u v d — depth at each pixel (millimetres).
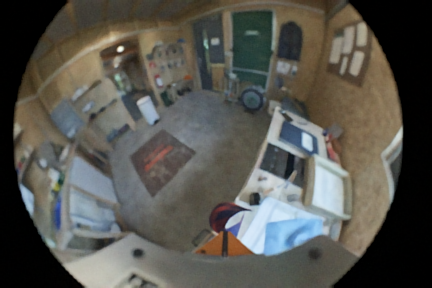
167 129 1796
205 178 1096
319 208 152
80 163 542
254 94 1532
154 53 1583
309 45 566
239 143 1392
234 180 1036
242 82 1962
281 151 400
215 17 1088
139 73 5100
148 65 1701
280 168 344
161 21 1205
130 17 625
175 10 1005
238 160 1208
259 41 1059
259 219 236
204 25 1372
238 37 1207
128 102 3800
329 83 470
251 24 887
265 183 327
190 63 2406
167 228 694
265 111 1884
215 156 1292
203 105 2256
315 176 233
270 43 971
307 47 615
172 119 2008
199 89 2990
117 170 1220
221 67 2079
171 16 1222
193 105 2315
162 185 1058
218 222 102
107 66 3088
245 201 295
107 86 1179
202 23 1343
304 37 530
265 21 716
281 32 684
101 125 1364
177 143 1519
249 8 646
